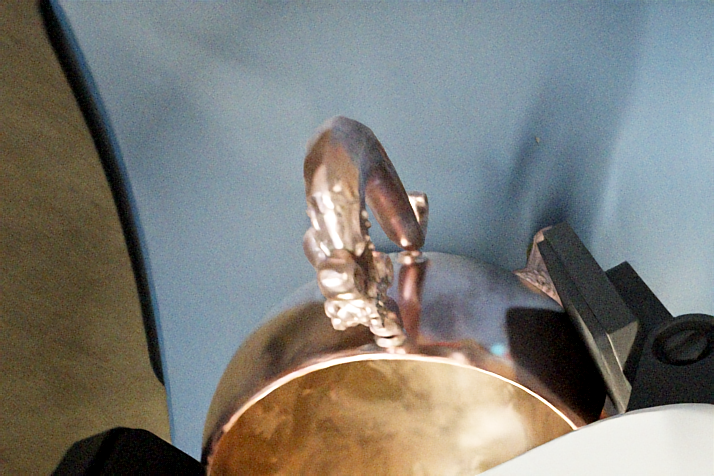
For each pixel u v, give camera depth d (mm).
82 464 101
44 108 950
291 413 144
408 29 128
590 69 135
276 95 134
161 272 155
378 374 158
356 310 74
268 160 141
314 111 136
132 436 107
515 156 143
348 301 74
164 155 140
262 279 157
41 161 985
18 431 1247
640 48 133
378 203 91
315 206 69
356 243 72
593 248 158
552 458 52
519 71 134
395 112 136
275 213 147
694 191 152
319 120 137
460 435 172
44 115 954
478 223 152
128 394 1212
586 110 139
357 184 70
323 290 69
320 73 132
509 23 129
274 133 138
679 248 161
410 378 162
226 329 164
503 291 108
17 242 1048
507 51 131
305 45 129
